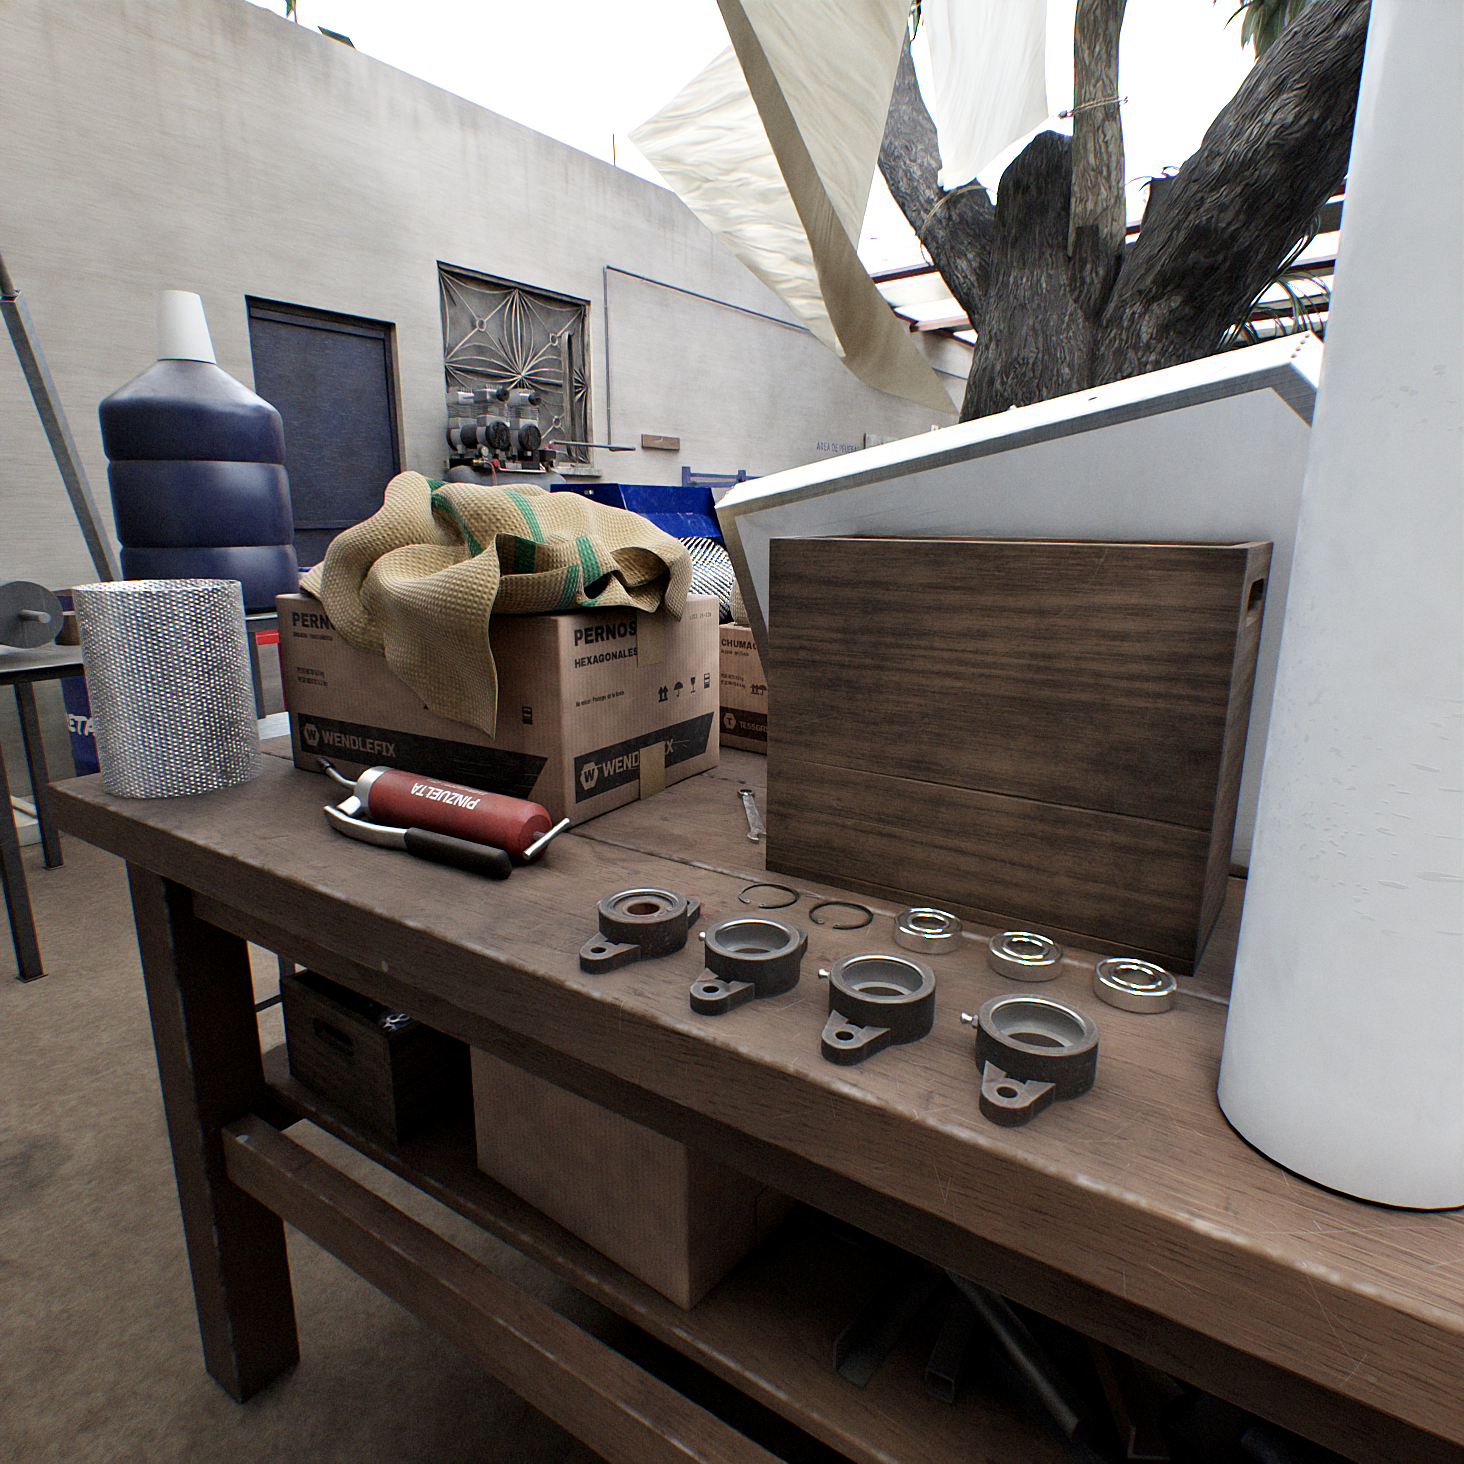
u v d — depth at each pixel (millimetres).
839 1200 637
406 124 4936
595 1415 839
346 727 1122
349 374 4925
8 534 3749
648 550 980
